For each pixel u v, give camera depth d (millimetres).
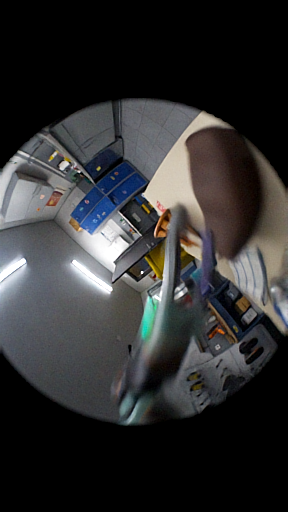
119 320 1653
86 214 1583
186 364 856
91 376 435
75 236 2152
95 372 517
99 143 477
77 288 1400
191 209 319
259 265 122
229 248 101
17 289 442
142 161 967
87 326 1040
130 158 1043
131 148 749
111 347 1025
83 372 427
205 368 542
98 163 865
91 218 1567
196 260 2842
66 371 307
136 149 731
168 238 65
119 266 2154
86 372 449
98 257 2545
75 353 583
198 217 319
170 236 63
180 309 52
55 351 418
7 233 429
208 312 1242
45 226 1404
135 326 1849
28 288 604
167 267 64
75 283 1432
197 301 67
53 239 1497
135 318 2087
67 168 818
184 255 1661
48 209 1296
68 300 1091
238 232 72
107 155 793
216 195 61
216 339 873
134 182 1423
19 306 375
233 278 319
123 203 1709
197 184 73
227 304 1146
